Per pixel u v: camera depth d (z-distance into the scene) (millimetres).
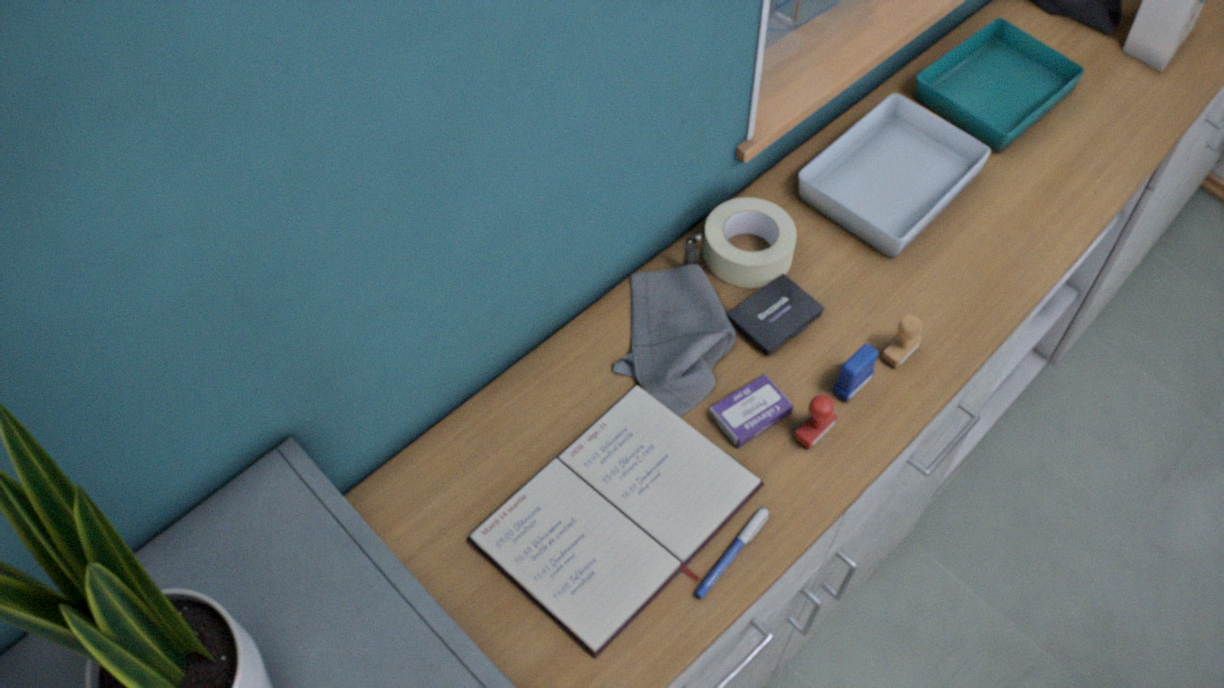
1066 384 2358
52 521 666
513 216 1155
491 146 1049
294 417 1085
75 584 635
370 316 1076
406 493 1245
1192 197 2718
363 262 1014
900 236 1465
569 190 1204
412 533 1213
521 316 1303
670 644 1124
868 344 1279
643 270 1443
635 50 1124
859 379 1281
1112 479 2201
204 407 968
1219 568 2053
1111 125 1609
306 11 773
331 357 1070
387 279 1059
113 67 676
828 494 1229
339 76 841
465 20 907
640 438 1271
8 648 949
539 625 1142
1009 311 1384
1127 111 1630
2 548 866
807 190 1481
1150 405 2313
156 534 1027
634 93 1176
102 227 753
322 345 1047
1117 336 2436
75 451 870
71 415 842
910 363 1338
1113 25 1766
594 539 1188
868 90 1659
